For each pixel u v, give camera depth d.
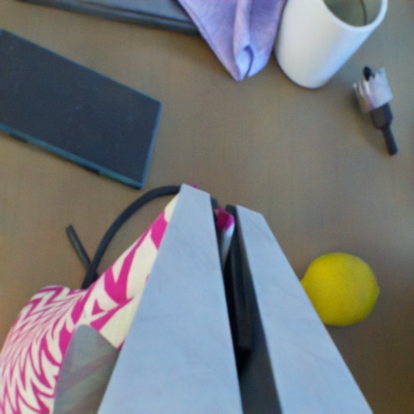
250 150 0.576
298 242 0.565
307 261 0.562
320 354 0.085
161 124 0.553
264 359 0.081
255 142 0.580
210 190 0.550
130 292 0.149
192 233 0.097
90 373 0.152
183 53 0.582
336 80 0.634
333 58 0.570
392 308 0.578
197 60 0.585
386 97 0.603
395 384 0.556
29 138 0.499
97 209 0.511
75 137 0.511
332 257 0.522
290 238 0.563
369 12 0.576
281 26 0.594
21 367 0.282
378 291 0.532
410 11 0.697
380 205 0.607
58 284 0.483
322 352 0.085
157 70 0.567
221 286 0.088
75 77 0.527
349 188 0.601
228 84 0.589
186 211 0.103
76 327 0.129
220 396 0.069
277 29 0.605
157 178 0.537
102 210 0.512
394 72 0.663
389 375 0.557
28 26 0.537
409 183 0.627
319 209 0.582
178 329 0.076
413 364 0.568
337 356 0.086
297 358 0.081
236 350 0.087
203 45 0.592
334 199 0.591
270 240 0.107
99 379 0.158
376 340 0.563
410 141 0.643
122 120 0.530
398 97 0.655
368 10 0.579
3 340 0.459
